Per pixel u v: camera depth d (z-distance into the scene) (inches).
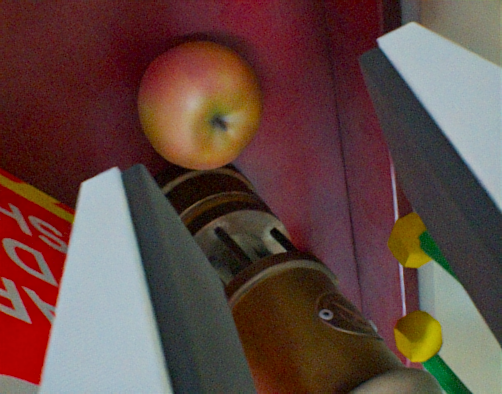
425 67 2.24
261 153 20.38
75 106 17.27
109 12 16.62
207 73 15.84
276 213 21.62
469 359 19.57
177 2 17.25
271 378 14.73
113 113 17.80
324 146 21.30
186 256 2.44
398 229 16.02
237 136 16.65
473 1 13.70
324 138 21.16
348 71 19.37
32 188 17.41
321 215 22.49
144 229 2.25
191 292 2.25
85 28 16.54
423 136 2.11
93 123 17.68
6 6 15.56
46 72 16.59
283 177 21.12
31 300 12.09
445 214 2.18
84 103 17.34
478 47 14.11
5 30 15.77
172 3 17.21
